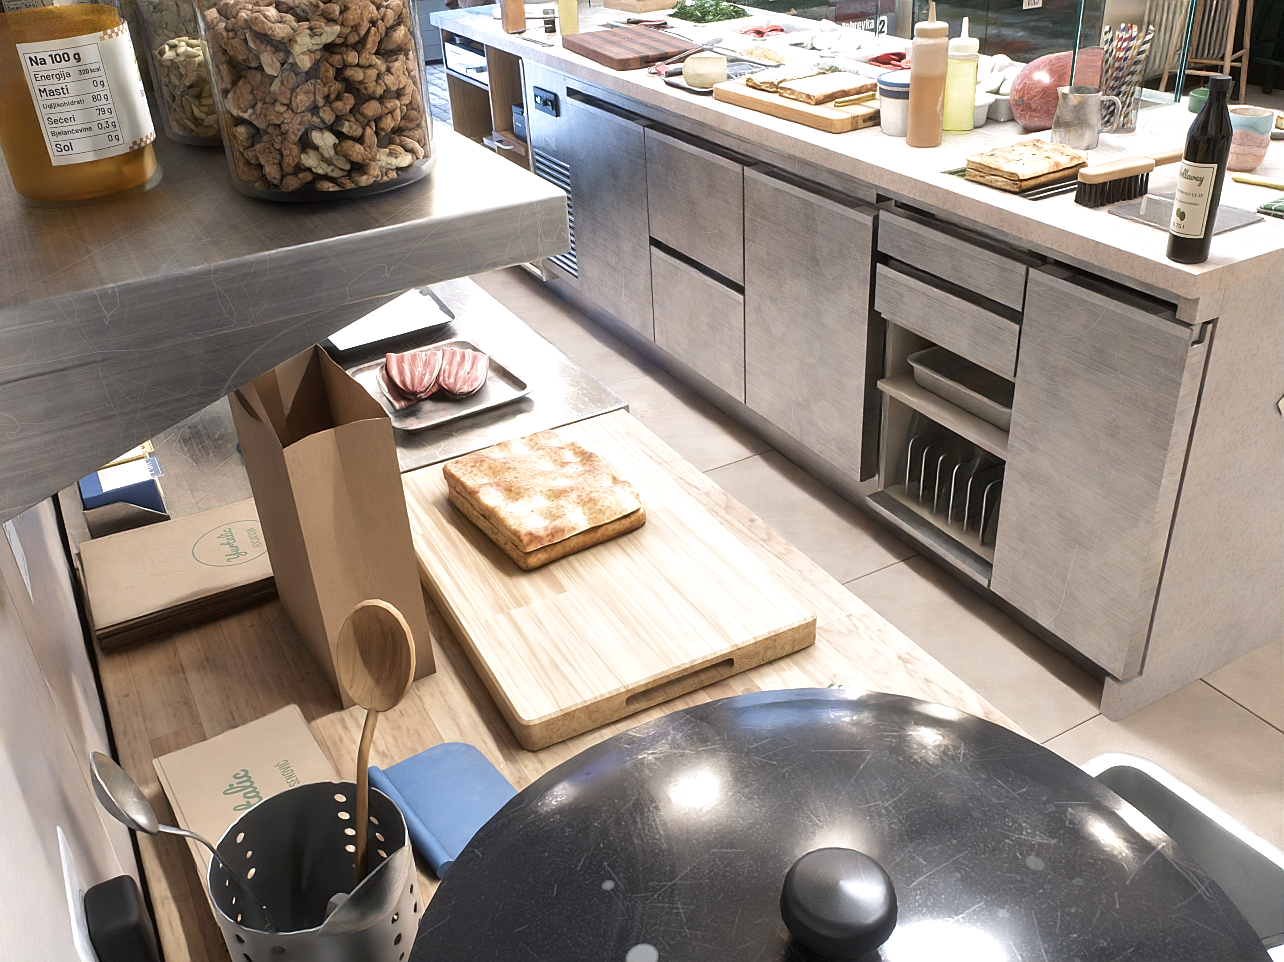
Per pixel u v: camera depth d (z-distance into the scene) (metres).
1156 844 0.496
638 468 1.337
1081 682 2.310
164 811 0.960
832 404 2.739
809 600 1.163
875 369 2.602
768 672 1.072
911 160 2.332
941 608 2.538
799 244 2.671
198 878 0.875
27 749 0.557
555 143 3.714
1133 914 0.452
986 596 2.550
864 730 0.549
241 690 1.088
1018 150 2.215
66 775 0.673
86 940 0.534
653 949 0.441
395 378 1.572
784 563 1.220
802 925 0.416
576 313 4.086
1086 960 0.431
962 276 2.223
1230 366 1.891
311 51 0.528
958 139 2.449
